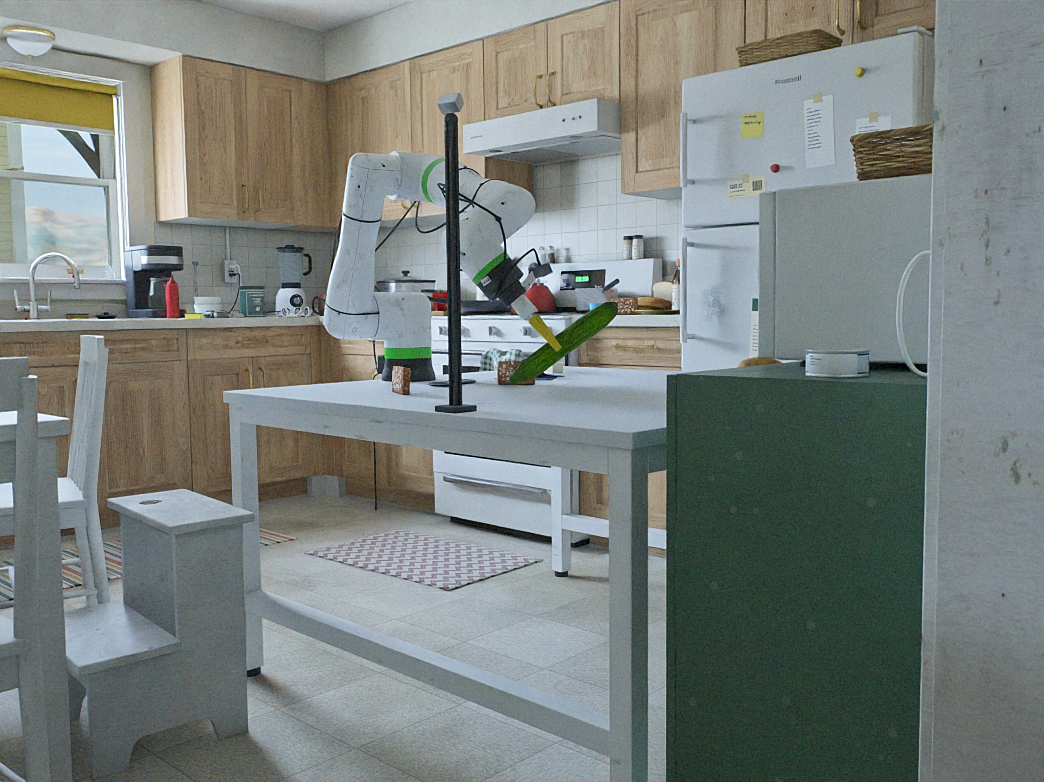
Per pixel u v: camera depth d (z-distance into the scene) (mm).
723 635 1417
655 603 3041
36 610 1438
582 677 2437
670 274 4069
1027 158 970
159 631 2073
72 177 4524
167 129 4637
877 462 1240
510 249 4698
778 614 1352
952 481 1041
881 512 1241
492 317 3871
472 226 2141
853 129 2728
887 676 1249
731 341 3043
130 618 2164
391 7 4658
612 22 3802
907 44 2610
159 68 4652
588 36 3892
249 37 4733
